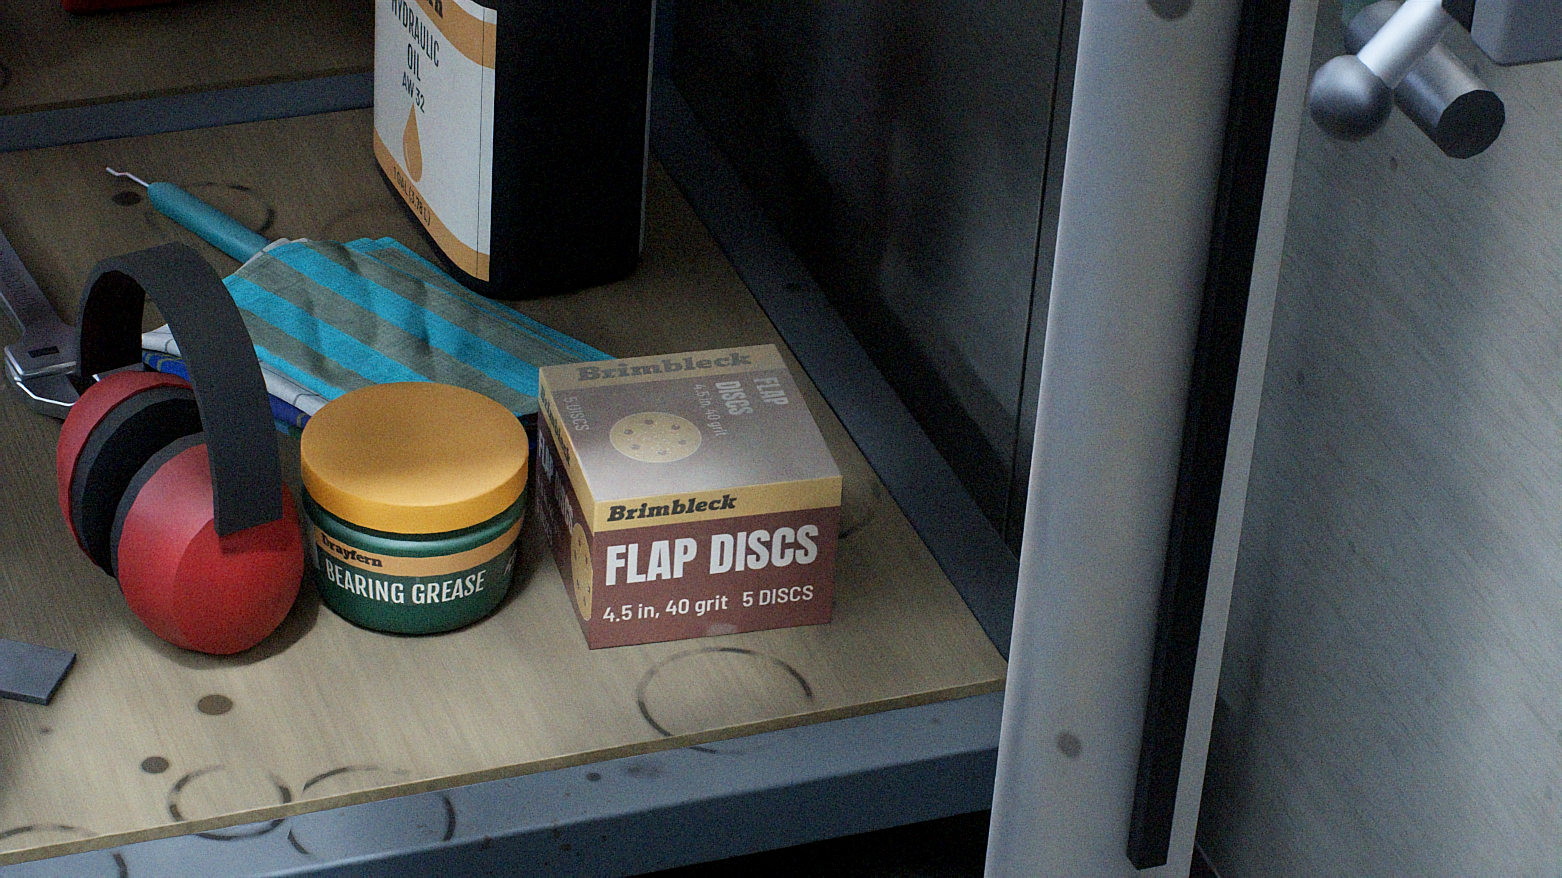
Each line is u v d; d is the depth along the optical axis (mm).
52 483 2035
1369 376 1820
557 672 1930
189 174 2303
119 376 1943
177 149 2326
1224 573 1380
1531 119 1655
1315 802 1933
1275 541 1934
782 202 2511
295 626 1947
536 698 1912
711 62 2598
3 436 2068
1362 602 1858
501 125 2147
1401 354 1789
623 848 1858
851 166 2391
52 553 1984
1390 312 1793
